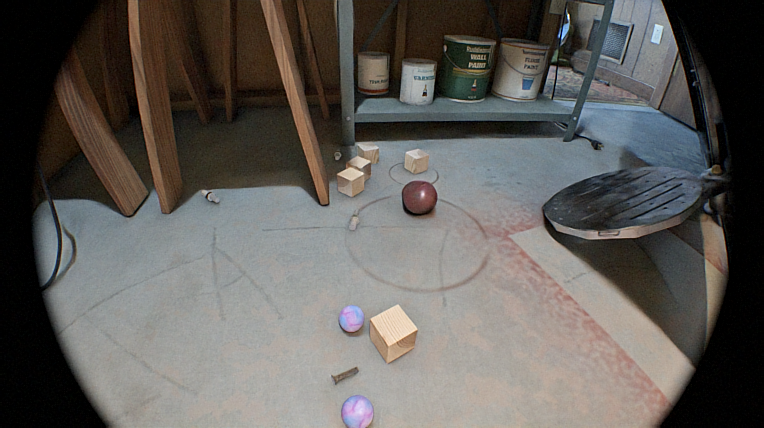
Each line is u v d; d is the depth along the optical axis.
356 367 0.381
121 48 1.077
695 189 0.464
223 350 0.396
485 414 0.344
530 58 0.970
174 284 0.481
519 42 1.015
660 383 0.358
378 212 0.663
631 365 0.386
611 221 0.503
